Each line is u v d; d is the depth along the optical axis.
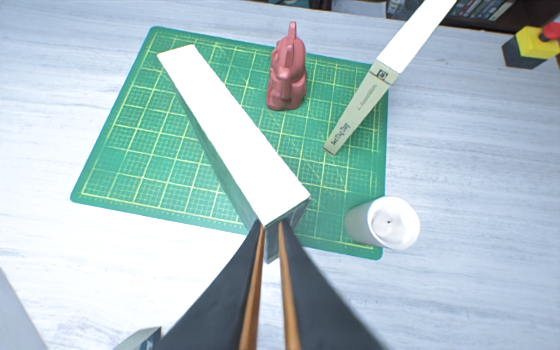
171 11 0.515
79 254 0.353
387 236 0.297
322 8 0.869
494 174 0.425
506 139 0.450
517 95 0.485
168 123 0.426
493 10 0.831
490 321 0.349
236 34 0.503
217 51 0.483
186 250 0.361
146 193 0.384
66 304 0.332
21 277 0.340
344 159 0.419
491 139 0.448
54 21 0.492
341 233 0.378
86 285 0.340
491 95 0.482
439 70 0.496
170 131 0.421
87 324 0.325
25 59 0.458
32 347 0.302
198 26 0.505
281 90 0.358
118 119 0.424
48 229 0.362
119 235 0.364
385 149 0.429
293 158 0.415
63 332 0.321
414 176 0.417
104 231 0.365
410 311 0.348
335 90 0.466
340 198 0.396
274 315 0.339
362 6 1.026
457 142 0.443
